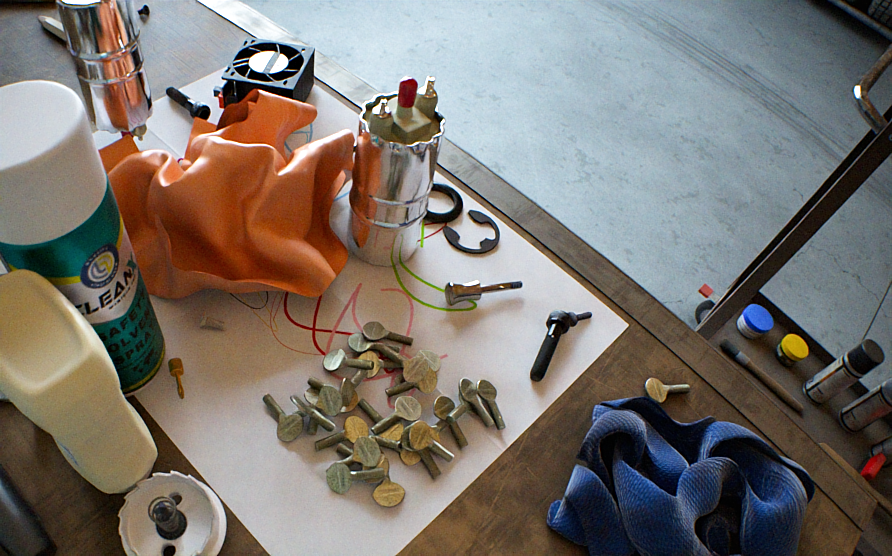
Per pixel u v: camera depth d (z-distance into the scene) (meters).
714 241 1.635
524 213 0.459
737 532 0.343
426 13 2.053
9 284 0.232
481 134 1.755
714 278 1.571
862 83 0.693
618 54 2.038
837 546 0.354
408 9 2.058
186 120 0.487
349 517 0.347
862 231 1.737
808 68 2.190
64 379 0.214
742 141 1.873
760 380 1.273
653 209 1.670
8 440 0.354
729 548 0.343
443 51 1.943
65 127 0.214
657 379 0.397
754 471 0.341
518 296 0.424
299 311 0.407
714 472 0.326
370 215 0.384
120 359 0.333
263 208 0.373
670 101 1.931
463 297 0.407
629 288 0.434
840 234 1.715
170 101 0.497
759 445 0.351
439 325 0.408
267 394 0.372
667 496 0.308
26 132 0.212
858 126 2.032
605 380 0.398
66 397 0.217
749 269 1.336
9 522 0.308
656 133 1.837
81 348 0.220
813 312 1.551
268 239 0.373
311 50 0.476
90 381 0.222
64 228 0.239
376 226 0.389
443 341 0.403
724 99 1.981
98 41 0.365
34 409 0.215
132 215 0.394
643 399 0.371
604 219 1.633
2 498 0.314
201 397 0.374
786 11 2.433
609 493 0.329
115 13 0.354
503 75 1.905
